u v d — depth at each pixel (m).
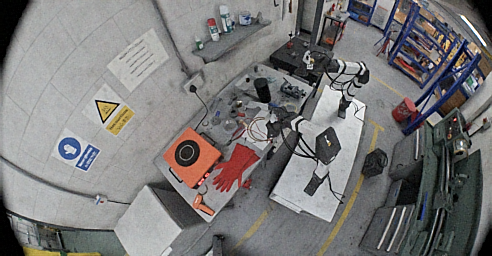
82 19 0.217
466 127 0.402
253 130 1.084
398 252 0.586
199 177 0.844
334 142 0.548
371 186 1.525
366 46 3.034
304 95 1.139
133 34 0.471
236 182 0.921
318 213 0.767
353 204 1.464
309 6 2.613
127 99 0.632
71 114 0.366
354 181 1.596
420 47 1.695
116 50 0.445
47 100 0.219
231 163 0.957
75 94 0.354
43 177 0.233
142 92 0.695
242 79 1.318
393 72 2.522
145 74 0.652
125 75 0.555
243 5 0.876
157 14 0.487
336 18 2.124
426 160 0.842
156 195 0.963
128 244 0.716
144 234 0.771
